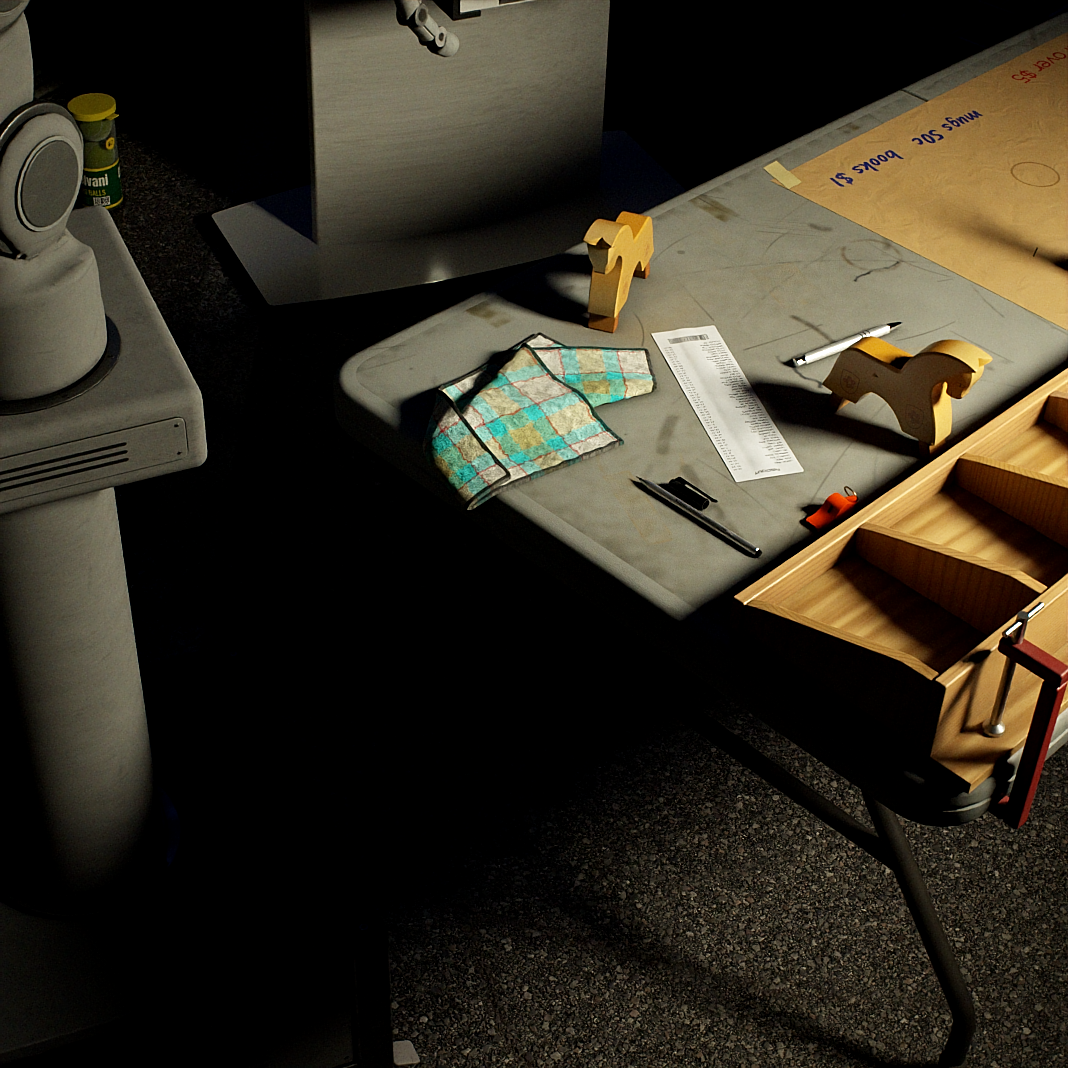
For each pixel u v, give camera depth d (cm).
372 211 333.4
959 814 150.0
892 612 161.2
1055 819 244.1
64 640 169.5
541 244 338.2
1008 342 194.4
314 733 252.3
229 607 270.2
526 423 179.3
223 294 329.7
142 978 185.1
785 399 185.6
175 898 192.8
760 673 157.3
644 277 200.7
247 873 195.7
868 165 220.9
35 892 190.6
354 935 190.1
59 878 188.8
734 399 185.2
